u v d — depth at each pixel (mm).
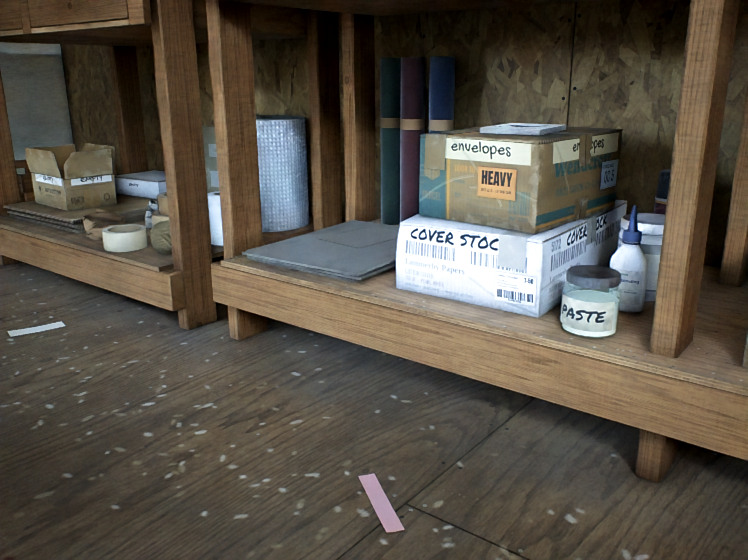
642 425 947
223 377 1356
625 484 994
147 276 1588
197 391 1296
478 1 1380
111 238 1678
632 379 940
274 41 2080
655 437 979
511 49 1615
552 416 1194
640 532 890
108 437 1133
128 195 2257
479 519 918
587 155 1175
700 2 817
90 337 1569
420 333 1156
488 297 1137
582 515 925
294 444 1108
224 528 903
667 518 918
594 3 1474
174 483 1003
